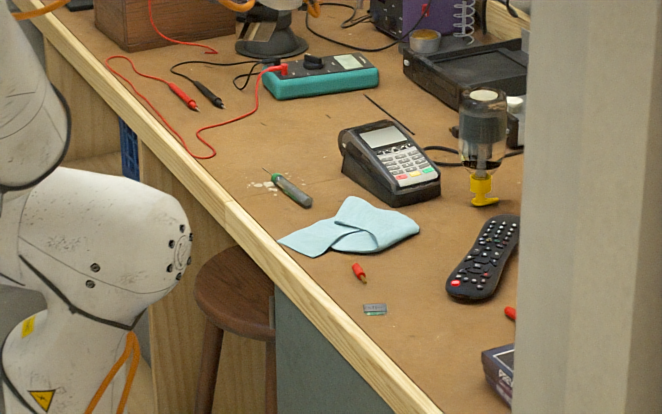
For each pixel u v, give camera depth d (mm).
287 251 2169
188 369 3080
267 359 2622
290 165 2414
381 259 2147
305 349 2255
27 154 1310
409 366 1908
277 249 2175
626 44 881
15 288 3545
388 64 2780
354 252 2165
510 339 1961
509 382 1812
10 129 1283
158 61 2800
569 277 982
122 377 1514
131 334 1439
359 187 2344
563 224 976
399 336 1969
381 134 2344
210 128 2539
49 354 1448
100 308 1417
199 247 2986
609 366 959
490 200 2287
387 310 2026
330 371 2186
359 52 2731
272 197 2317
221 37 2904
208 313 2637
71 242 1392
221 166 2412
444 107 2608
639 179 894
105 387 1437
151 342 3033
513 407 1079
